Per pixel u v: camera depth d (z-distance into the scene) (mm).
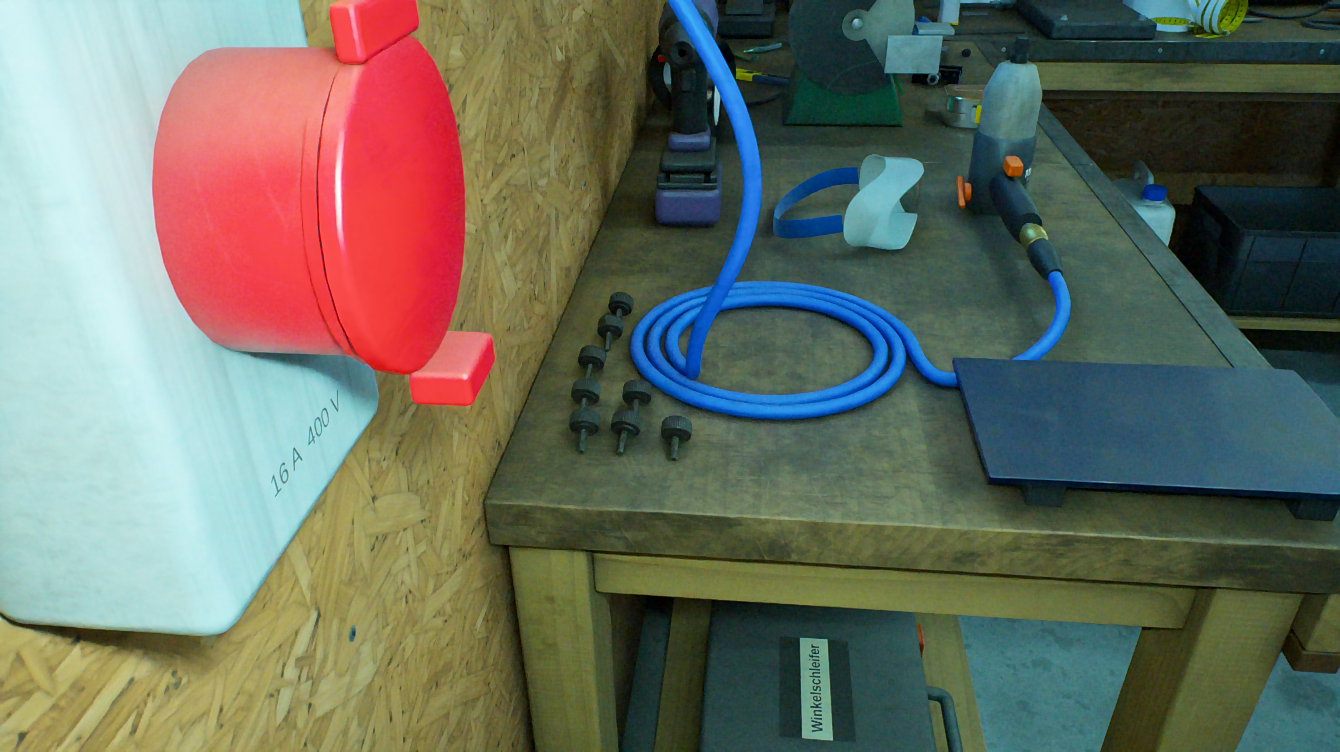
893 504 655
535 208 788
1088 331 862
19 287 183
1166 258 992
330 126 188
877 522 639
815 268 987
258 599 368
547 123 818
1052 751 1506
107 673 283
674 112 1065
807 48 1258
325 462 279
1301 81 1879
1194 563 628
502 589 732
